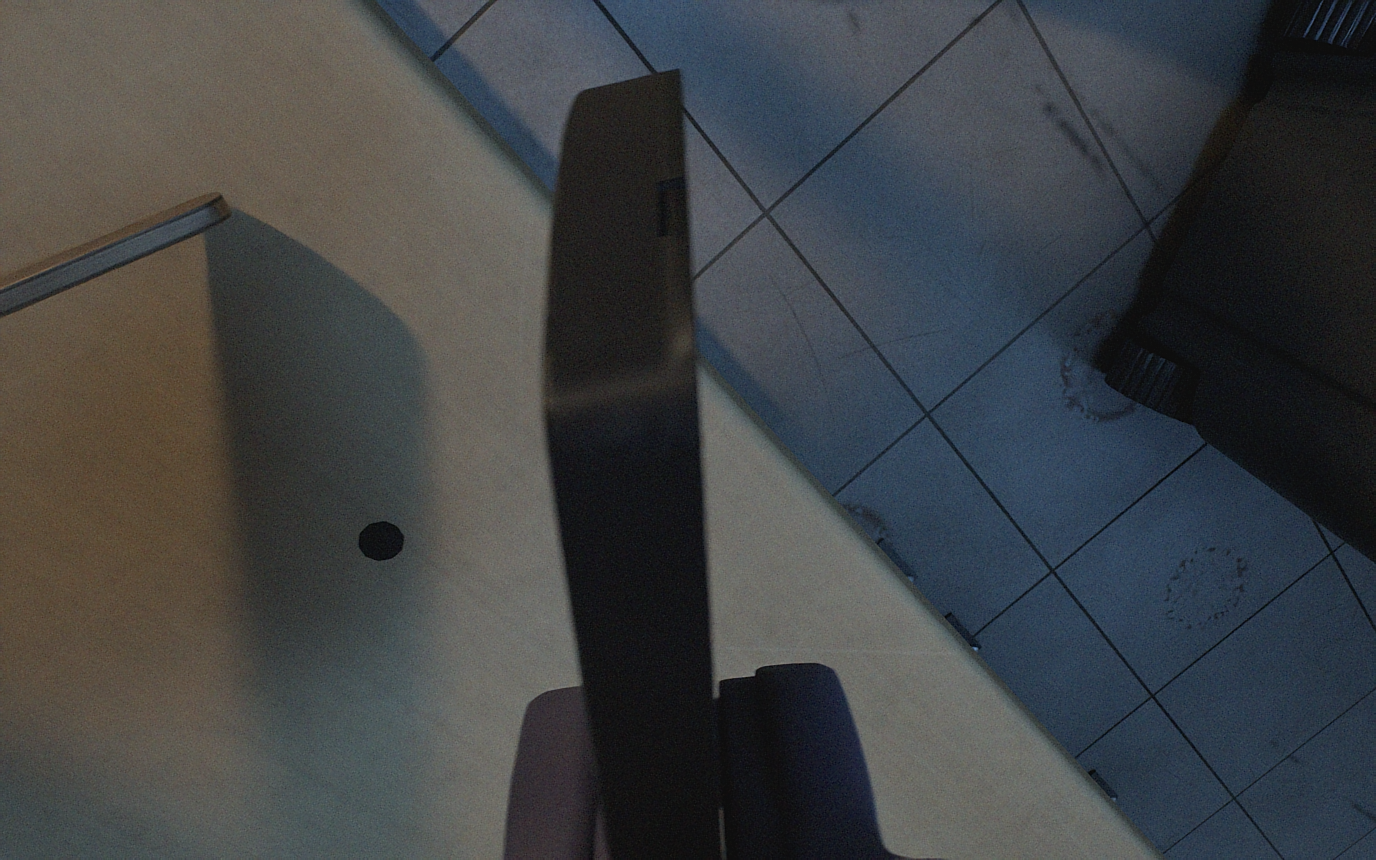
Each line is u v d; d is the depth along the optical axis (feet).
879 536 4.371
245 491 0.655
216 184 0.576
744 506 0.751
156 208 0.574
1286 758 5.707
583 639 0.172
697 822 0.199
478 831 0.819
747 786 0.252
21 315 0.580
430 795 0.792
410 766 0.776
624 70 3.327
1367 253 3.259
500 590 0.731
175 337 0.605
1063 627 4.862
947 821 0.950
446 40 3.163
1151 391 3.941
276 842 0.775
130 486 0.635
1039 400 4.277
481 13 3.155
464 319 0.643
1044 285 4.050
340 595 0.702
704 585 0.166
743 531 0.760
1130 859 1.043
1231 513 4.817
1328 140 3.456
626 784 0.192
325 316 0.621
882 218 3.763
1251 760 5.638
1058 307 4.109
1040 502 4.508
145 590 0.666
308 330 0.622
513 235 0.628
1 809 0.707
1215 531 4.841
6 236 0.561
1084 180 3.899
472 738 0.779
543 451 0.694
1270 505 4.858
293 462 0.654
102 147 0.555
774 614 0.800
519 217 0.624
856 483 4.227
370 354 0.637
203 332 0.608
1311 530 4.996
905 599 0.828
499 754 0.792
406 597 0.715
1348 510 3.189
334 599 0.702
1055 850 1.007
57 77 0.536
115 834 0.738
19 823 0.715
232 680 0.709
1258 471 3.565
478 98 3.255
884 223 3.773
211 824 0.754
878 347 3.985
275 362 0.625
